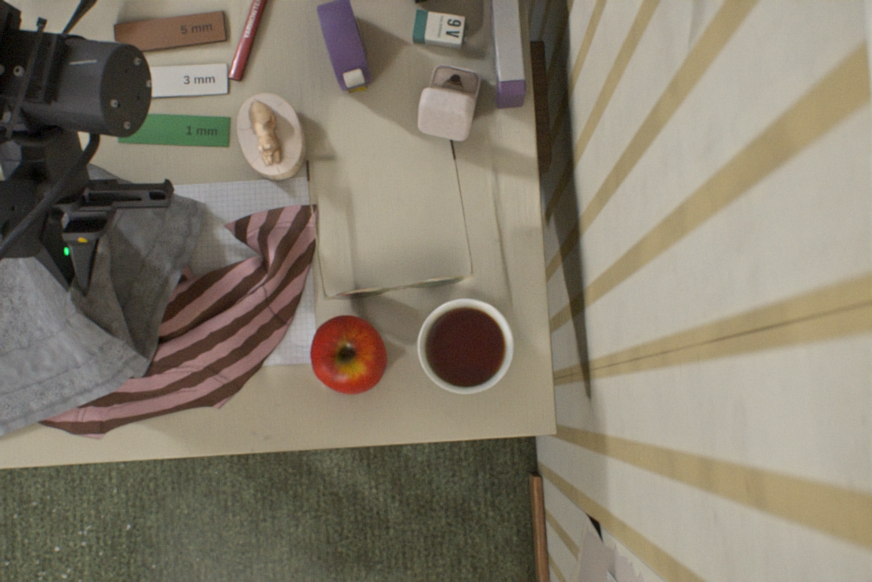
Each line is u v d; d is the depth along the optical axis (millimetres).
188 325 955
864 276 324
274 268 959
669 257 608
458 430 969
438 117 941
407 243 986
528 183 990
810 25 357
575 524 1211
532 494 1695
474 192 990
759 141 422
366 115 997
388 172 992
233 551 1748
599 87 830
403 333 978
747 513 475
